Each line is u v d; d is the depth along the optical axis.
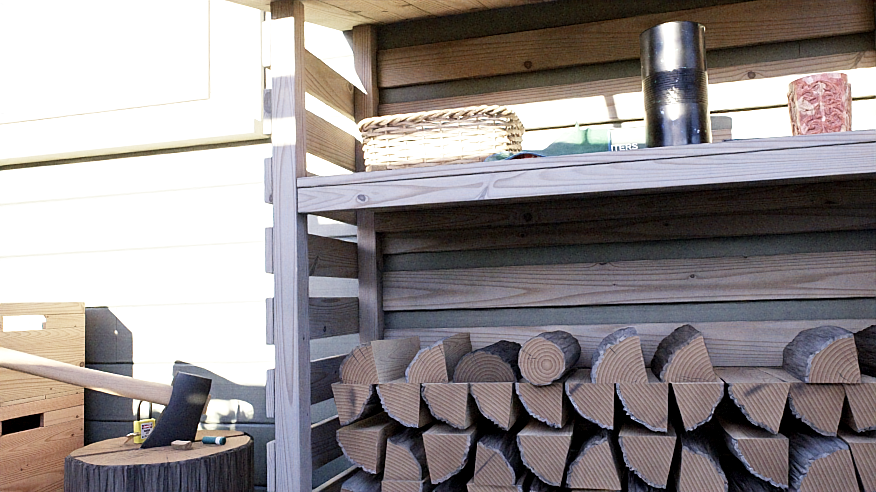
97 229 1.790
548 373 1.132
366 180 1.146
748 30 1.387
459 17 1.572
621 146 1.160
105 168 1.797
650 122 1.092
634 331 1.136
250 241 1.672
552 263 1.477
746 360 1.344
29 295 1.831
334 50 1.648
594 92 1.459
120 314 1.752
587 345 1.425
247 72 1.683
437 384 1.178
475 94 1.528
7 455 1.482
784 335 1.330
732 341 1.353
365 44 1.574
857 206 1.313
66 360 1.649
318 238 1.356
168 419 1.368
